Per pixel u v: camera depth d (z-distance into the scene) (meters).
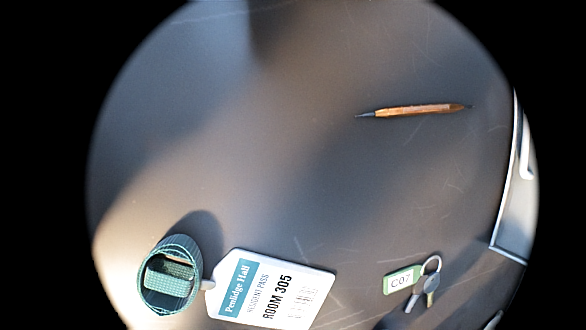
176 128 0.113
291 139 0.134
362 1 0.125
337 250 0.165
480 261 0.235
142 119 0.106
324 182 0.148
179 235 0.125
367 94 0.142
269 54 0.118
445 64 0.155
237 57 0.114
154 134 0.110
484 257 0.236
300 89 0.128
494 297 0.283
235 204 0.134
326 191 0.150
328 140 0.142
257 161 0.131
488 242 0.231
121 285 0.122
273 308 0.156
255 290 0.148
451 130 0.172
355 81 0.137
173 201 0.122
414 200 0.176
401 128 0.156
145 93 0.103
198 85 0.111
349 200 0.157
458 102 0.167
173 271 0.130
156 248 0.111
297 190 0.143
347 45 0.130
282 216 0.145
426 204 0.182
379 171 0.159
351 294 0.181
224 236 0.136
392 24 0.135
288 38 0.119
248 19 0.110
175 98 0.109
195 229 0.130
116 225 0.114
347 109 0.140
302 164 0.140
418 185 0.174
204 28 0.104
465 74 0.163
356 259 0.173
